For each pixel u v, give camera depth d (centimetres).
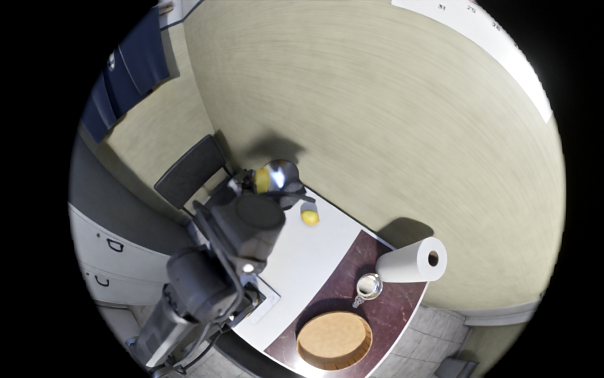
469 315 70.4
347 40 16.5
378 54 16.0
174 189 56.4
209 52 32.9
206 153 66.5
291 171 45.5
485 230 21.1
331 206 57.8
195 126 78.1
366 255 49.1
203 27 21.7
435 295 62.6
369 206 47.1
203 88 57.6
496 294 23.2
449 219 28.5
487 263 23.9
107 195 22.3
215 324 18.8
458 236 29.0
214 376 38.7
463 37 5.2
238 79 38.6
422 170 26.6
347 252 49.3
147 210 60.8
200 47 31.9
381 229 51.9
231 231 10.8
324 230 52.9
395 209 40.1
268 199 16.7
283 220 15.0
